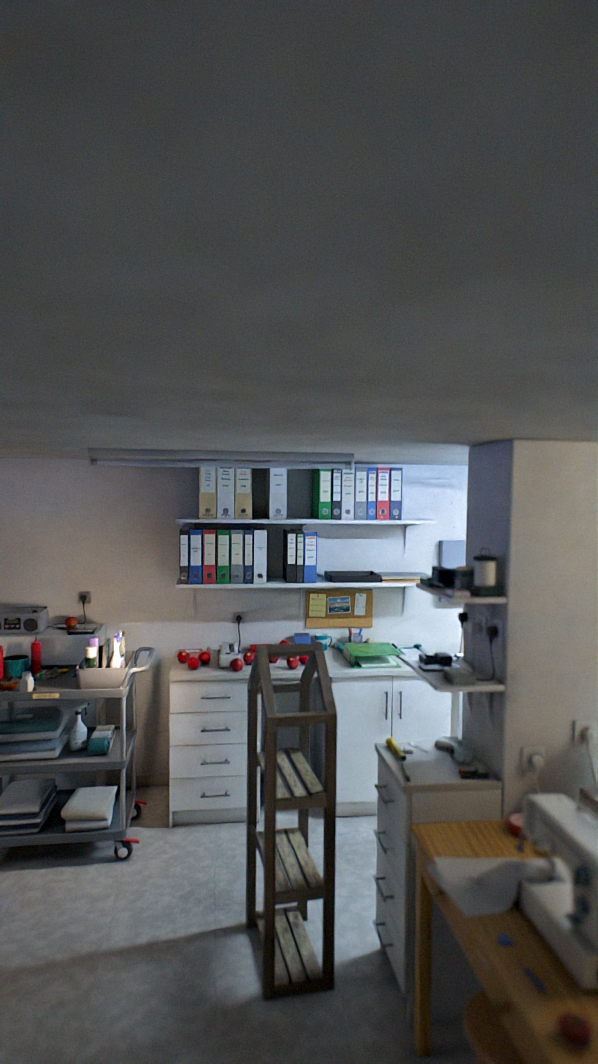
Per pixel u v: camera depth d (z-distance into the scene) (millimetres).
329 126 364
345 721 3839
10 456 3926
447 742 2676
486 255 555
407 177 421
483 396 1339
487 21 286
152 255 563
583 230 504
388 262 573
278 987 2525
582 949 1550
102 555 4181
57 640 3827
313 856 3490
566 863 1661
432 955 2408
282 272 601
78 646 3844
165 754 4307
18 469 4088
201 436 2355
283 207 466
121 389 1297
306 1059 2267
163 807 4011
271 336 844
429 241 525
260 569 3992
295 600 4352
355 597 4383
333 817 2534
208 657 3917
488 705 2483
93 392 1341
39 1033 2371
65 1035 2361
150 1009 2474
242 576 3987
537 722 2405
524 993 1534
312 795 2510
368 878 3300
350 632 4321
